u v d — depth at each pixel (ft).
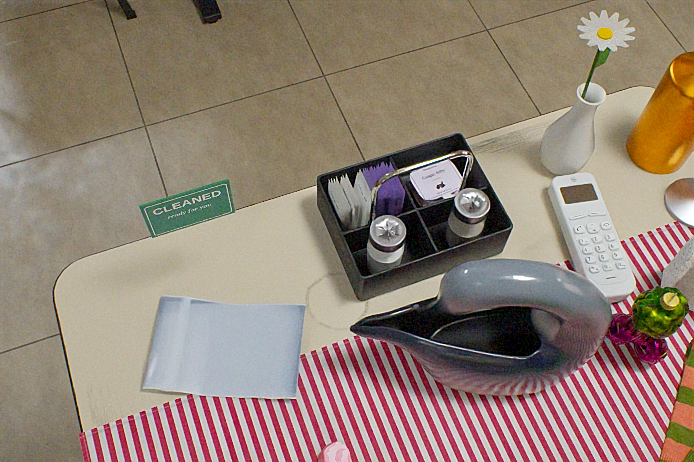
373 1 6.691
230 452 2.324
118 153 5.833
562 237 2.727
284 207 2.764
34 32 6.426
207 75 6.234
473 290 1.998
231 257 2.659
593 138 2.711
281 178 5.752
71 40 6.391
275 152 5.869
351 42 6.447
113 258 2.647
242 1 6.657
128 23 6.500
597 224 2.658
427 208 2.589
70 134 5.912
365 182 2.569
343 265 2.629
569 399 2.429
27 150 5.829
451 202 2.619
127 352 2.479
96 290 2.586
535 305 2.009
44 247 5.419
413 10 6.647
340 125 6.011
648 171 2.872
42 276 5.306
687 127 2.618
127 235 5.482
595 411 2.412
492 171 2.862
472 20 6.604
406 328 2.334
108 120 5.986
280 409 2.393
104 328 2.518
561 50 6.454
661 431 2.385
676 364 2.495
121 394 2.410
